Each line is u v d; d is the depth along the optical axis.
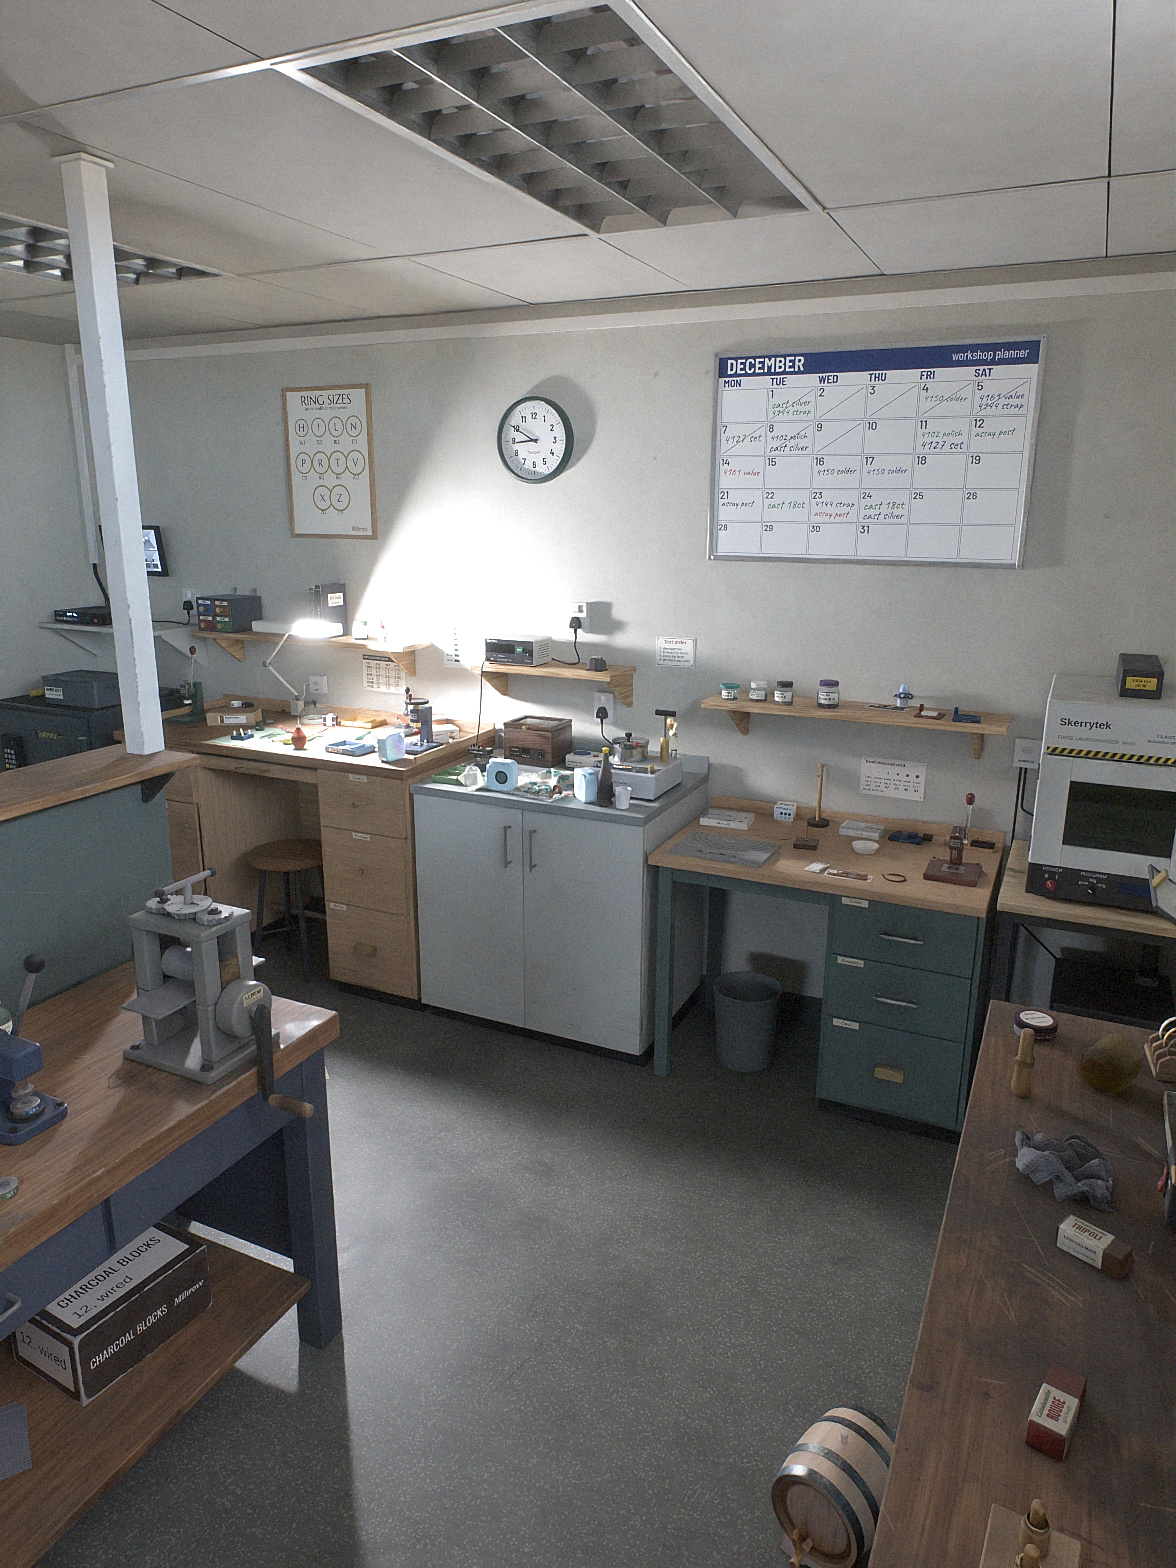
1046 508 3.088
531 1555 1.869
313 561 4.288
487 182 2.234
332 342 3.980
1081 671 3.149
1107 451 2.988
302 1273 2.283
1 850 2.099
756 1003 3.367
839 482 3.312
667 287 3.319
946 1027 2.943
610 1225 2.723
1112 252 2.818
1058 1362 1.171
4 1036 1.768
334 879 3.809
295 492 4.231
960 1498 1.010
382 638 4.063
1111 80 1.697
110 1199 1.722
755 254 2.861
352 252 2.874
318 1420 2.141
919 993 2.954
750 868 3.102
